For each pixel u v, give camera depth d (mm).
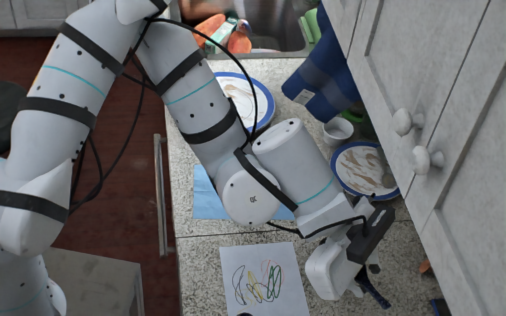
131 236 2410
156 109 2945
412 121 740
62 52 871
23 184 818
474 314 646
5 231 801
